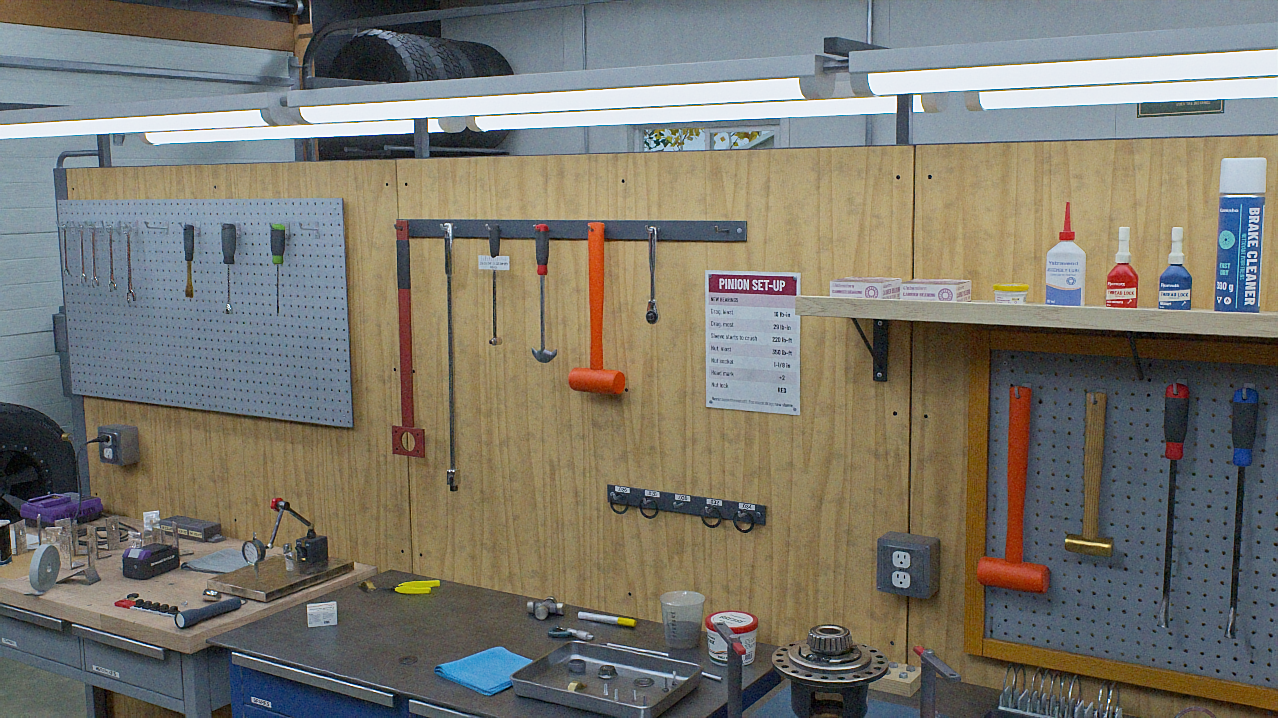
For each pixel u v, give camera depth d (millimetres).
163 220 3397
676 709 2285
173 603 2906
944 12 7591
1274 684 2083
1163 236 2107
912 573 2351
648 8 8648
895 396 2391
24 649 3080
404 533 3106
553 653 2482
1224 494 2087
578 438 2792
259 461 3351
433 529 3054
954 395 2330
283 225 3128
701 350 2600
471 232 2869
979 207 2262
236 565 3167
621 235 2659
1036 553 2264
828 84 2120
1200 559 2119
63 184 3643
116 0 7269
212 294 3331
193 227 3300
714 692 2358
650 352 2666
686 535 2676
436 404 2999
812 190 2427
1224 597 2107
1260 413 2043
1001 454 2275
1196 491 2109
